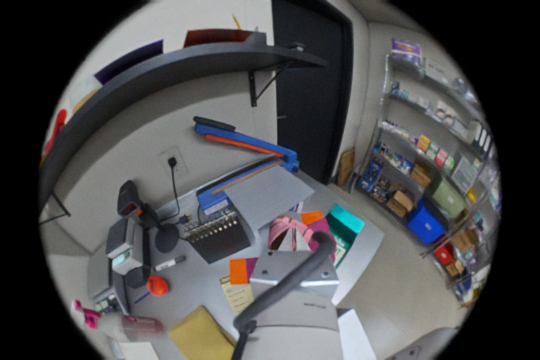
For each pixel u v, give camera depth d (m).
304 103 0.893
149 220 0.302
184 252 0.346
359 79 0.846
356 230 0.352
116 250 0.202
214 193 0.435
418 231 0.909
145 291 0.230
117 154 0.214
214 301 0.253
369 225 0.379
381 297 0.733
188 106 0.297
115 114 0.137
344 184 1.833
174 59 0.078
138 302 0.193
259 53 0.138
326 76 0.765
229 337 0.180
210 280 0.293
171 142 0.333
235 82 0.327
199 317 0.207
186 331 0.170
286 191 0.425
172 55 0.071
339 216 0.392
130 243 0.244
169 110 0.266
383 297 0.725
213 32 0.077
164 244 0.343
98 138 0.132
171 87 0.223
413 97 0.557
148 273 0.269
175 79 0.171
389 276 0.854
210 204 0.411
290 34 0.409
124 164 0.249
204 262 0.328
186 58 0.088
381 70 0.664
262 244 0.368
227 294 0.268
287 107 0.860
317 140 1.257
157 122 0.263
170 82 0.177
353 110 1.136
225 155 0.496
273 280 0.099
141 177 0.317
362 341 0.207
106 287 0.126
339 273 0.289
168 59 0.073
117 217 0.294
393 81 0.520
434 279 0.540
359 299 0.791
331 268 0.107
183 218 0.410
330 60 0.646
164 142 0.316
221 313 0.231
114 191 0.253
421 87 0.378
